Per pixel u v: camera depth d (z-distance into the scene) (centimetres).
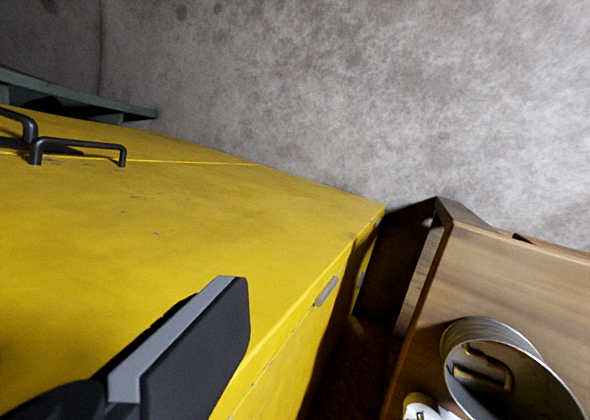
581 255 47.5
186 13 156.4
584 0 109.2
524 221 116.7
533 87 112.8
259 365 25.3
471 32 117.1
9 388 18.0
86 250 30.9
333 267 45.8
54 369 18.8
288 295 32.4
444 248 45.4
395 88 126.9
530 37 112.4
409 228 130.0
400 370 49.2
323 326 57.0
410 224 129.7
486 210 120.2
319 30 135.1
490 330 41.2
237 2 146.8
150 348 5.6
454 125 121.1
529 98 113.3
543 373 42.9
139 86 170.5
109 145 61.7
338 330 95.3
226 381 7.5
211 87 155.7
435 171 124.7
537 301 42.4
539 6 111.7
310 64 137.8
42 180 46.6
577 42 109.7
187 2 155.6
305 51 138.0
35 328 21.2
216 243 40.4
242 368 21.7
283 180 109.2
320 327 53.5
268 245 44.6
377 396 96.6
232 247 40.5
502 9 114.3
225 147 156.2
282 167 146.7
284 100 143.3
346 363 106.6
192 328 6.1
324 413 85.4
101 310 23.5
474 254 44.1
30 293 24.1
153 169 71.6
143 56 167.6
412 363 48.4
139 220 41.1
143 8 164.3
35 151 52.1
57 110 161.2
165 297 26.7
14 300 23.3
